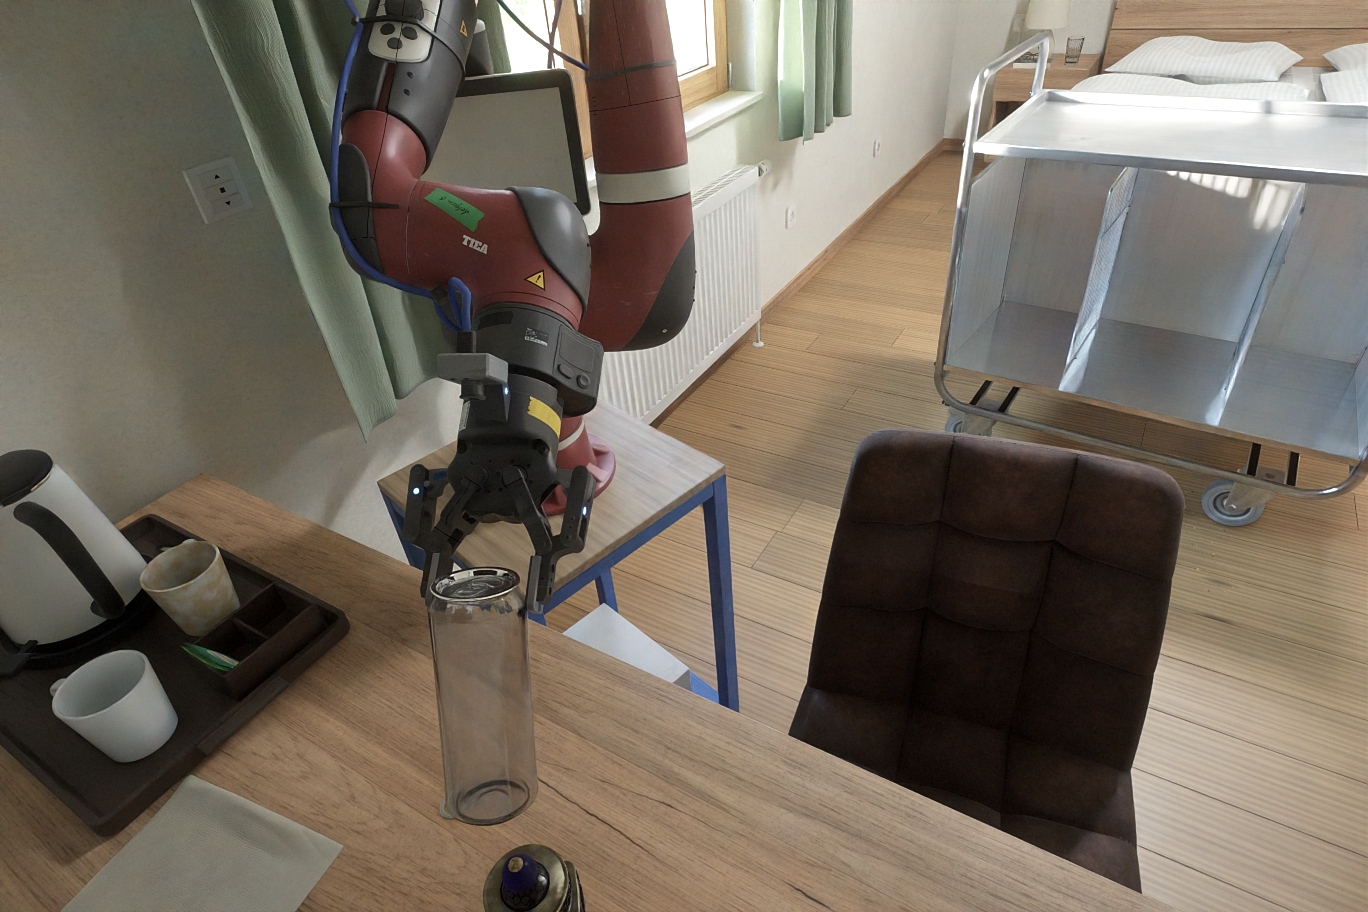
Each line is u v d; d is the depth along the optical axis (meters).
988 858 0.661
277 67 1.032
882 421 2.503
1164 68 3.558
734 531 2.135
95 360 1.121
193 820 0.744
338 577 1.011
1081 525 0.896
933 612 1.068
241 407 1.329
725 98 2.551
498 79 0.833
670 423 2.593
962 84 4.582
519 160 0.884
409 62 0.654
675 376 2.415
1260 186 2.012
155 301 1.170
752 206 2.578
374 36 0.653
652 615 1.911
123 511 1.207
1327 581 1.827
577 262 0.614
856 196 3.715
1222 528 1.994
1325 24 3.606
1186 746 1.523
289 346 1.378
